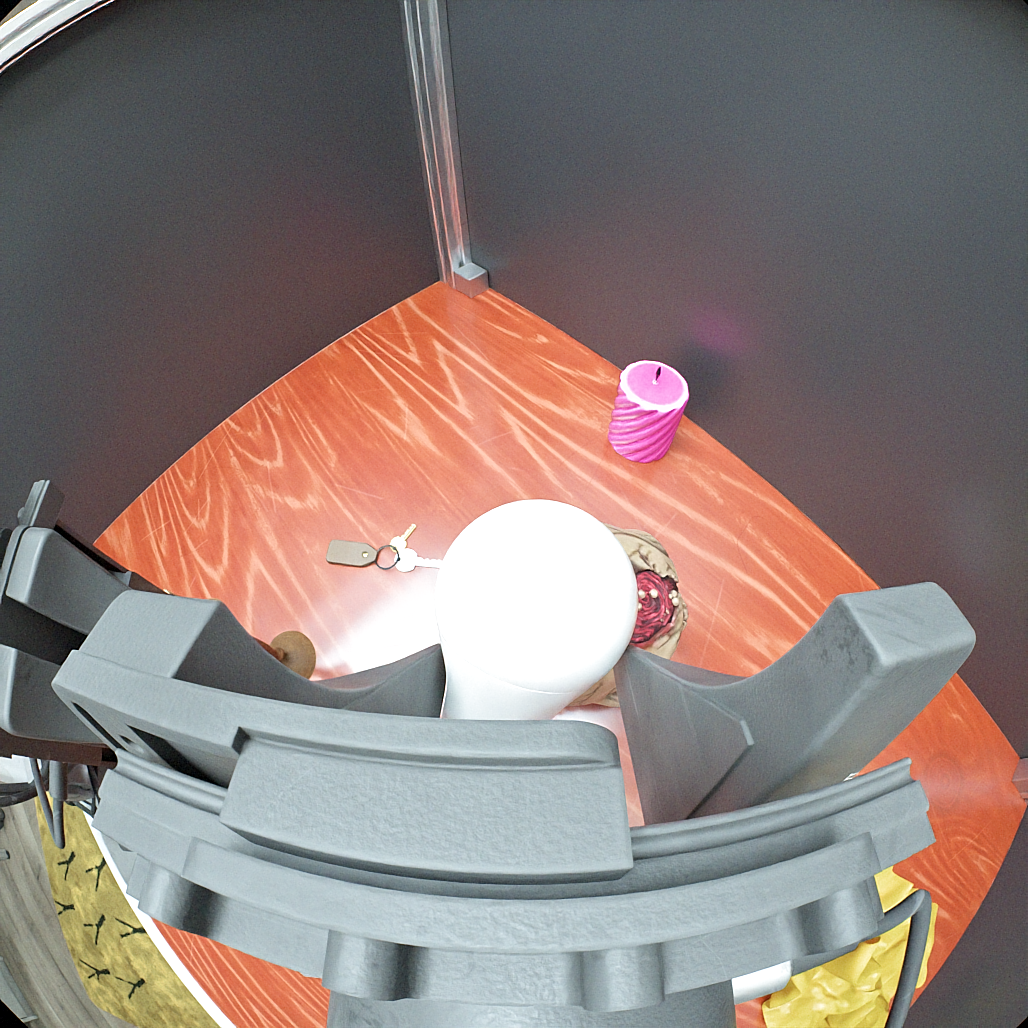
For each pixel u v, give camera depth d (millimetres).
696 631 399
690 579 424
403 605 418
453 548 124
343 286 545
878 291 240
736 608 407
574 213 425
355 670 388
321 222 450
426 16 274
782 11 125
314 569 436
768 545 437
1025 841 186
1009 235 121
